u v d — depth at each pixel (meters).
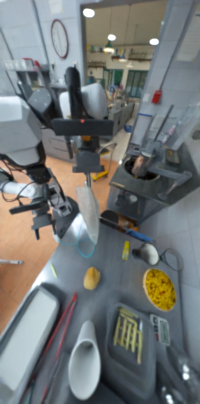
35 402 0.243
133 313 0.350
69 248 0.492
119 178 0.970
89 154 0.271
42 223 0.426
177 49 0.956
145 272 0.404
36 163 0.528
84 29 1.142
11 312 0.846
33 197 0.432
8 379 0.260
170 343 0.308
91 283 0.369
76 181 2.012
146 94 1.299
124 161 1.175
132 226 1.222
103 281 0.415
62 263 0.450
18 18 1.229
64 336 0.316
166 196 0.831
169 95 1.223
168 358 0.291
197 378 0.233
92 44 4.831
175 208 0.724
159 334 0.316
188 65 1.000
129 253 0.491
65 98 0.222
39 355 0.289
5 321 0.810
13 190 0.447
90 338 0.257
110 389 0.260
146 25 2.998
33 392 0.252
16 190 0.417
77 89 0.184
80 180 2.037
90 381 0.219
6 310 0.851
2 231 1.298
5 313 0.839
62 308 0.357
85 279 0.382
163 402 0.221
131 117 5.959
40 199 0.434
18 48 1.475
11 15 1.233
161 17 2.595
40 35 1.252
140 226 1.335
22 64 1.403
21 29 1.298
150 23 2.885
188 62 0.986
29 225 1.374
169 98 1.243
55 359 0.276
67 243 0.507
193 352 0.313
